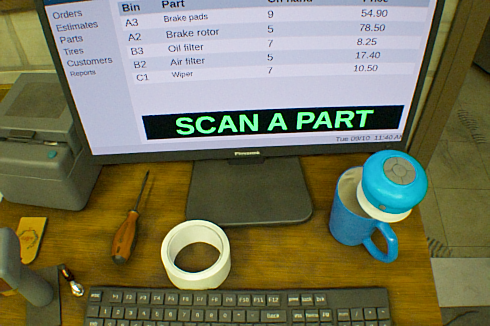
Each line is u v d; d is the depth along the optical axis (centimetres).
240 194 71.4
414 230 67.0
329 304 57.8
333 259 64.3
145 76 53.9
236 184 72.8
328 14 48.5
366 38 50.8
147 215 70.8
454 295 149.7
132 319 57.2
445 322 143.6
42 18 47.4
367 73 54.5
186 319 56.7
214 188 72.4
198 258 65.3
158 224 69.6
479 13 62.4
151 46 50.9
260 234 67.8
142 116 58.5
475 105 219.0
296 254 65.2
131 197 73.4
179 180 75.5
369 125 60.8
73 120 58.7
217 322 56.9
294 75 54.6
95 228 69.4
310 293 58.9
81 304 60.6
